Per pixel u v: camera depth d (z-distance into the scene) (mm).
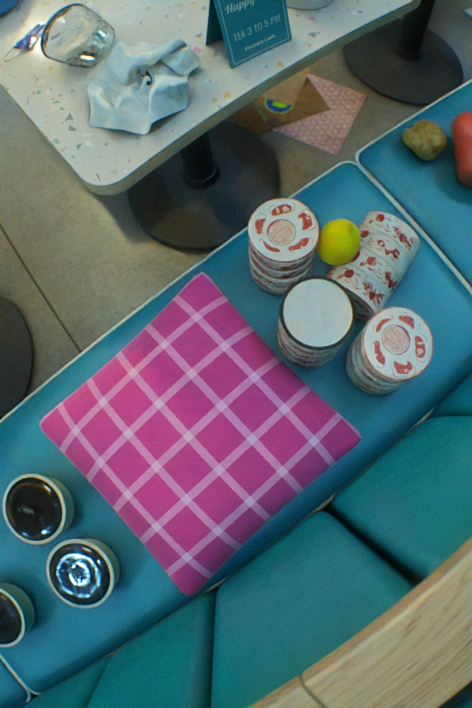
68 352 1335
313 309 725
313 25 640
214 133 1415
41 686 759
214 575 796
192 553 719
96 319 1349
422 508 480
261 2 554
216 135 1413
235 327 789
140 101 594
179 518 714
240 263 889
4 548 811
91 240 1392
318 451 747
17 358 1312
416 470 593
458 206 899
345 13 644
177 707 405
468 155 833
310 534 665
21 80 641
